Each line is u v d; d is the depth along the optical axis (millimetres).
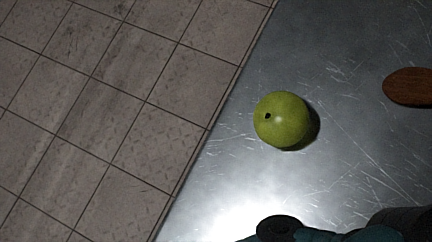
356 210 230
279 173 245
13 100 1391
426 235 83
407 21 256
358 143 241
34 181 1288
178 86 1285
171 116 1260
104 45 1383
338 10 267
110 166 1252
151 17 1378
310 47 264
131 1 1413
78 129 1310
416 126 237
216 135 259
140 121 1276
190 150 1217
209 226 244
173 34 1343
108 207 1216
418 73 233
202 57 1298
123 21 1398
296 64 262
